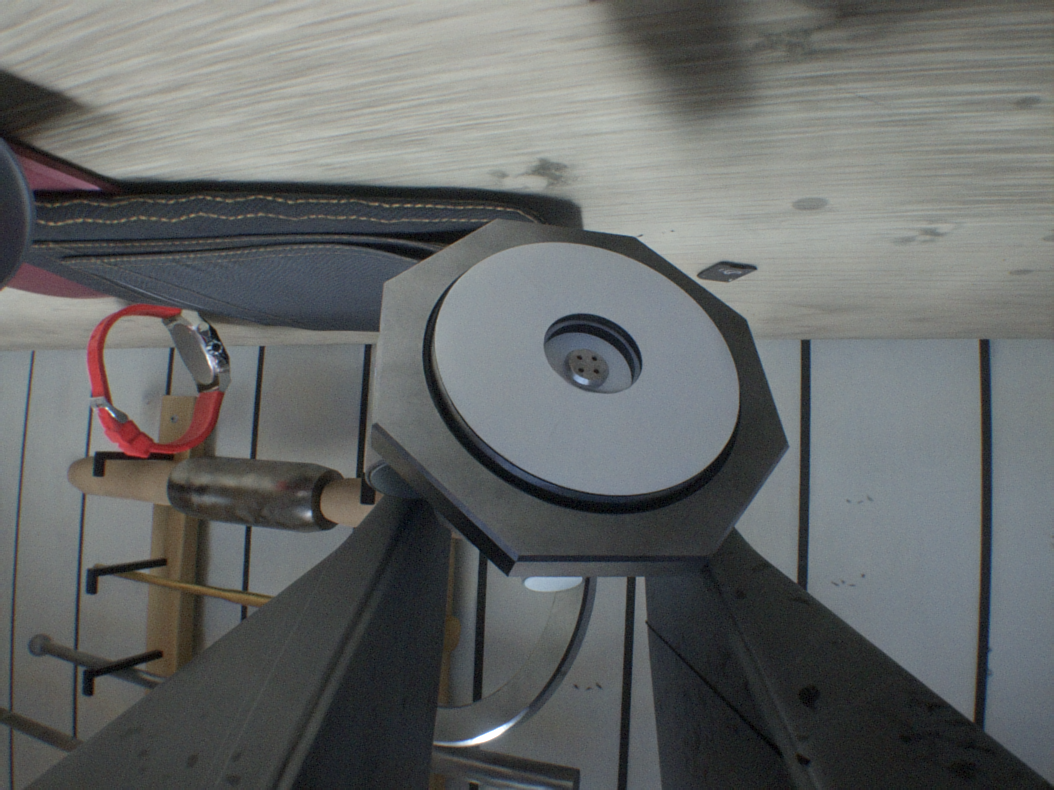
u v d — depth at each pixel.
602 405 0.064
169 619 0.466
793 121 0.127
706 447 0.064
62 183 0.161
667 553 0.059
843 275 0.233
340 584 0.059
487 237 0.078
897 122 0.124
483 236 0.078
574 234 0.082
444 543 0.087
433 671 0.080
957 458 0.342
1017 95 0.109
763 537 0.369
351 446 0.461
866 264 0.218
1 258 0.128
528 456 0.059
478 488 0.058
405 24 0.102
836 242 0.198
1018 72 0.103
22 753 0.544
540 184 0.166
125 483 0.438
